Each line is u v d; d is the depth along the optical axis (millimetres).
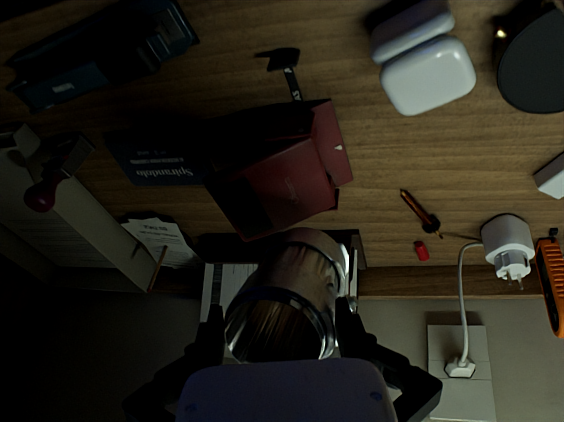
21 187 505
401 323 509
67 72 291
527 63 252
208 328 223
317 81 328
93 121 409
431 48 230
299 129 324
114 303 673
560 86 261
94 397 561
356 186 429
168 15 284
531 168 362
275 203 365
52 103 344
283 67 295
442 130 346
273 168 335
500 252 408
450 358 431
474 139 347
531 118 317
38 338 669
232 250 528
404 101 261
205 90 354
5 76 373
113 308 666
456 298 502
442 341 469
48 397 583
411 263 540
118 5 294
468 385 427
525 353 438
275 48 308
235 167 328
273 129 338
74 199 497
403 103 262
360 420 148
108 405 547
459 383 432
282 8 279
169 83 353
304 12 279
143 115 391
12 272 658
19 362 645
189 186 477
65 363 617
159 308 638
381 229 486
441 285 512
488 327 471
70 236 602
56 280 716
